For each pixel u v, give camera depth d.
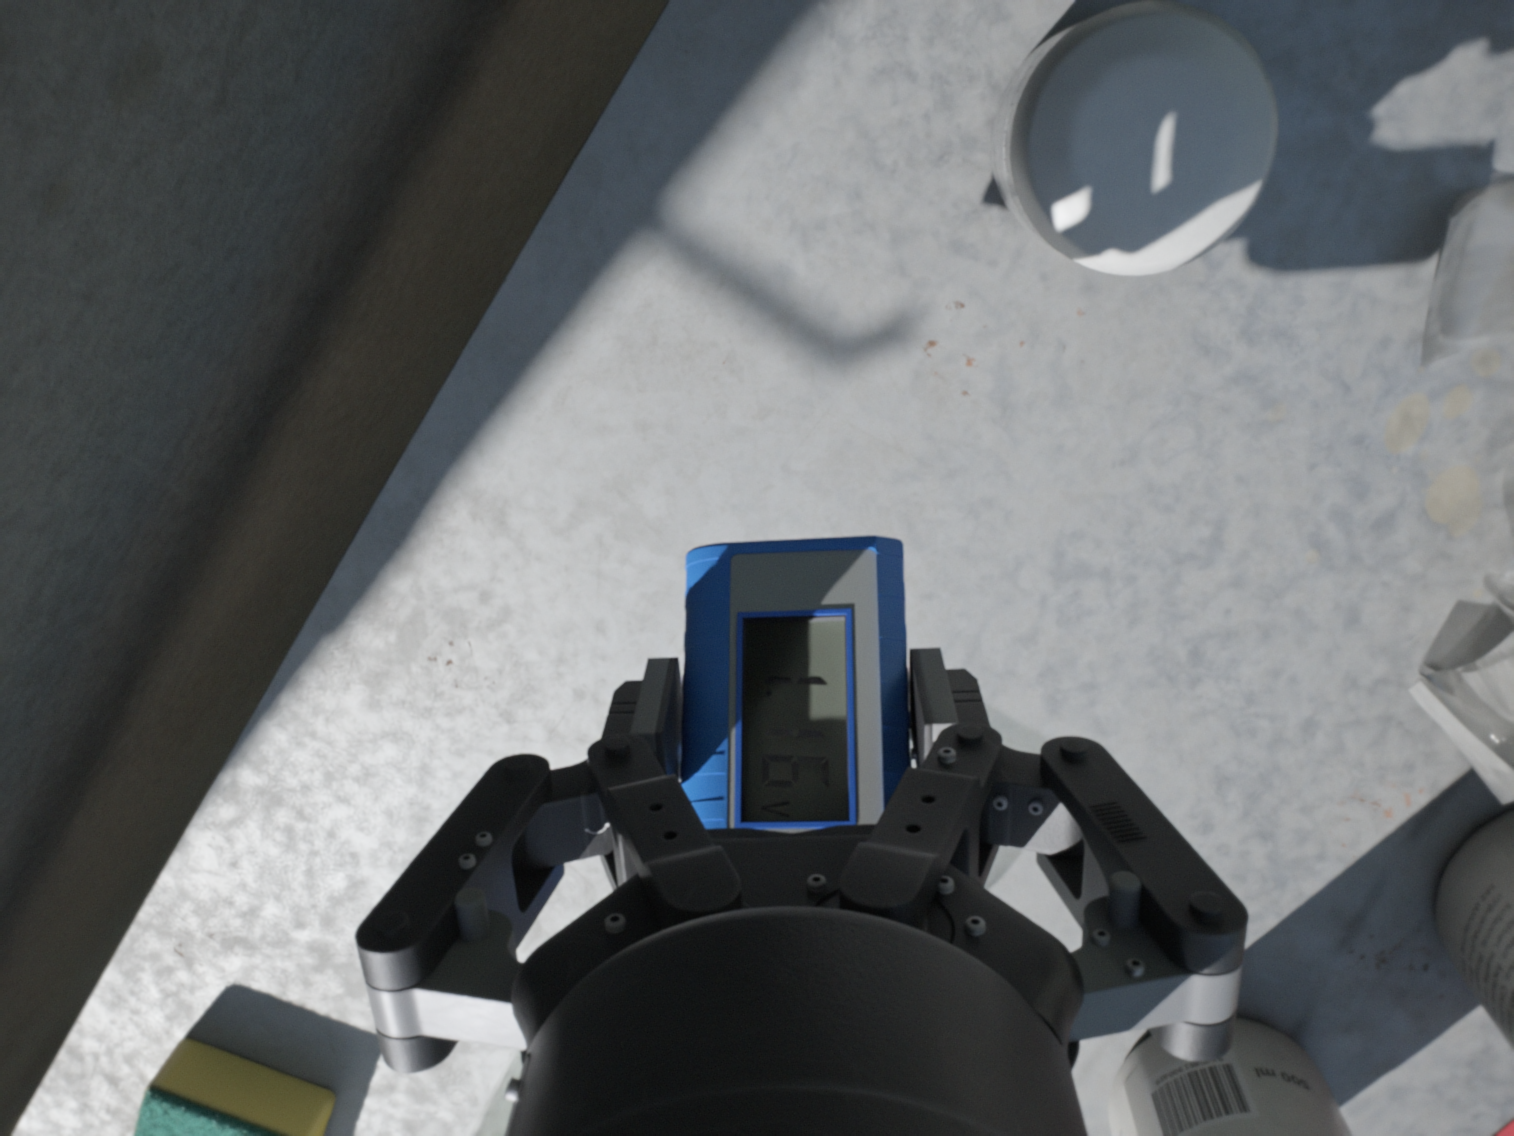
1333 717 0.398
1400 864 0.413
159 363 0.396
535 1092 0.146
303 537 0.769
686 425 0.384
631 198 0.362
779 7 0.341
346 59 0.385
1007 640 0.398
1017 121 0.296
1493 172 0.338
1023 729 0.409
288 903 0.459
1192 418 0.369
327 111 0.397
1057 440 0.375
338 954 0.465
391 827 0.444
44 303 0.306
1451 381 0.359
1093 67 0.284
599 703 0.419
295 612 0.903
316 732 0.433
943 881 0.196
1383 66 0.332
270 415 0.545
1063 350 0.366
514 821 0.221
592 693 0.418
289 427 0.585
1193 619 0.390
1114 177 0.290
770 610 0.276
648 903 0.198
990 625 0.397
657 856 0.199
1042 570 0.389
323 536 0.826
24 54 0.240
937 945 0.152
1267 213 0.347
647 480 0.391
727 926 0.151
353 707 0.428
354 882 0.453
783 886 0.200
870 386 0.374
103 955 1.040
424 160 0.525
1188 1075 0.414
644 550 0.399
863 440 0.380
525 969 0.187
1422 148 0.338
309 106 0.381
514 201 0.739
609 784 0.229
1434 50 0.329
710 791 0.264
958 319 0.365
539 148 0.713
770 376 0.376
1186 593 0.388
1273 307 0.356
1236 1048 0.419
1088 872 0.214
